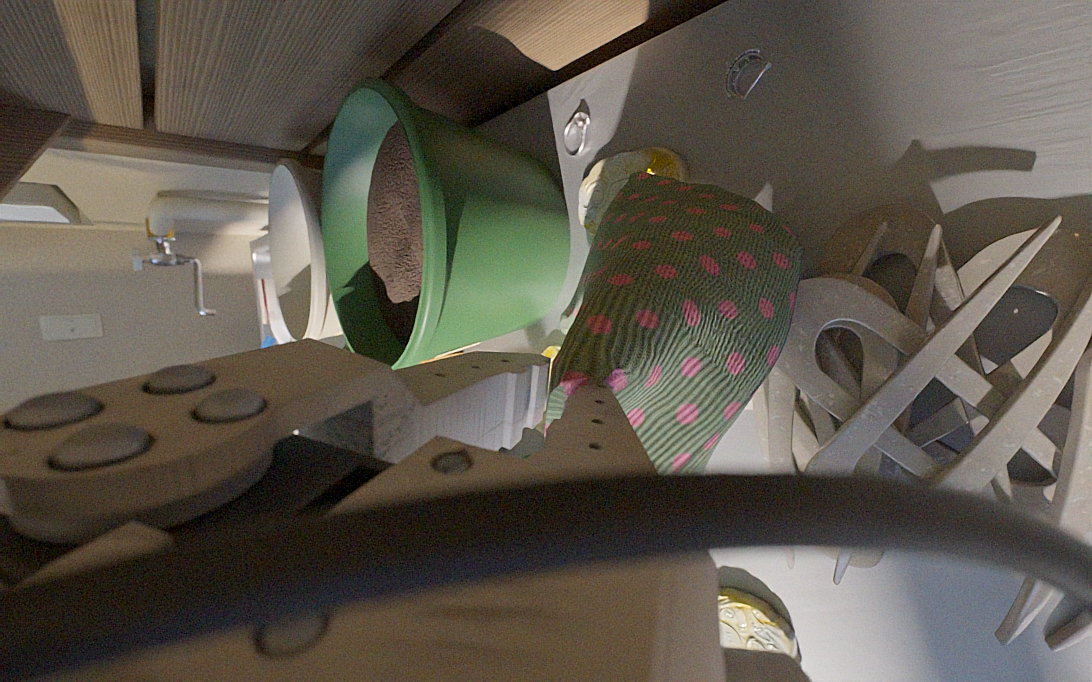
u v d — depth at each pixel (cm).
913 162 15.1
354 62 26.9
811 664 19.6
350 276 31.8
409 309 28.3
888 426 12.8
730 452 21.3
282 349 6.3
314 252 33.6
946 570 15.7
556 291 28.5
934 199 14.8
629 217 17.2
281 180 40.8
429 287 20.2
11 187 32.6
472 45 25.3
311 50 25.4
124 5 20.9
